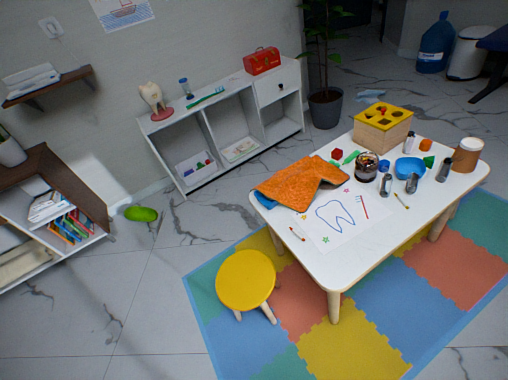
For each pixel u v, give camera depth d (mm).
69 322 1401
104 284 1530
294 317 1146
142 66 1558
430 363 932
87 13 1306
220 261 1449
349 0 3672
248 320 1183
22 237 1707
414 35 2580
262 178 1886
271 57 1701
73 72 1335
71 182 1543
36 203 1439
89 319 1386
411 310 1060
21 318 1494
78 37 1337
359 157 957
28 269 1534
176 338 1207
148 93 1450
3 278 1498
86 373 1188
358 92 2461
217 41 1706
